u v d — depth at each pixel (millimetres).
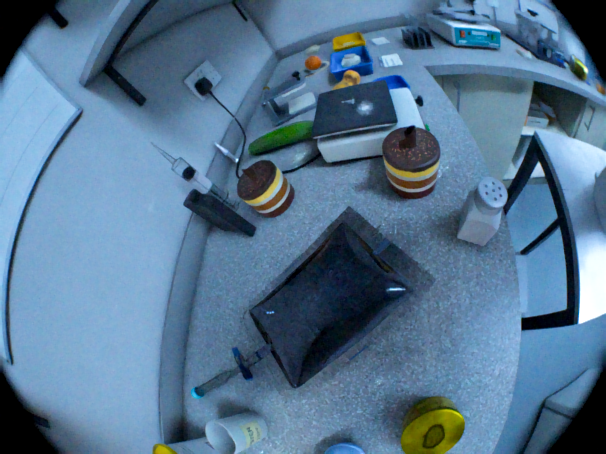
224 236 440
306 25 711
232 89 581
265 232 392
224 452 155
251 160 523
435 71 424
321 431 194
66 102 138
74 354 138
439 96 350
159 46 306
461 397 142
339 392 217
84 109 185
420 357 197
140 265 310
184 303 379
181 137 414
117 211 275
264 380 265
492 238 210
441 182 280
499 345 148
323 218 349
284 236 368
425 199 282
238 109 600
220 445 168
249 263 377
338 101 341
